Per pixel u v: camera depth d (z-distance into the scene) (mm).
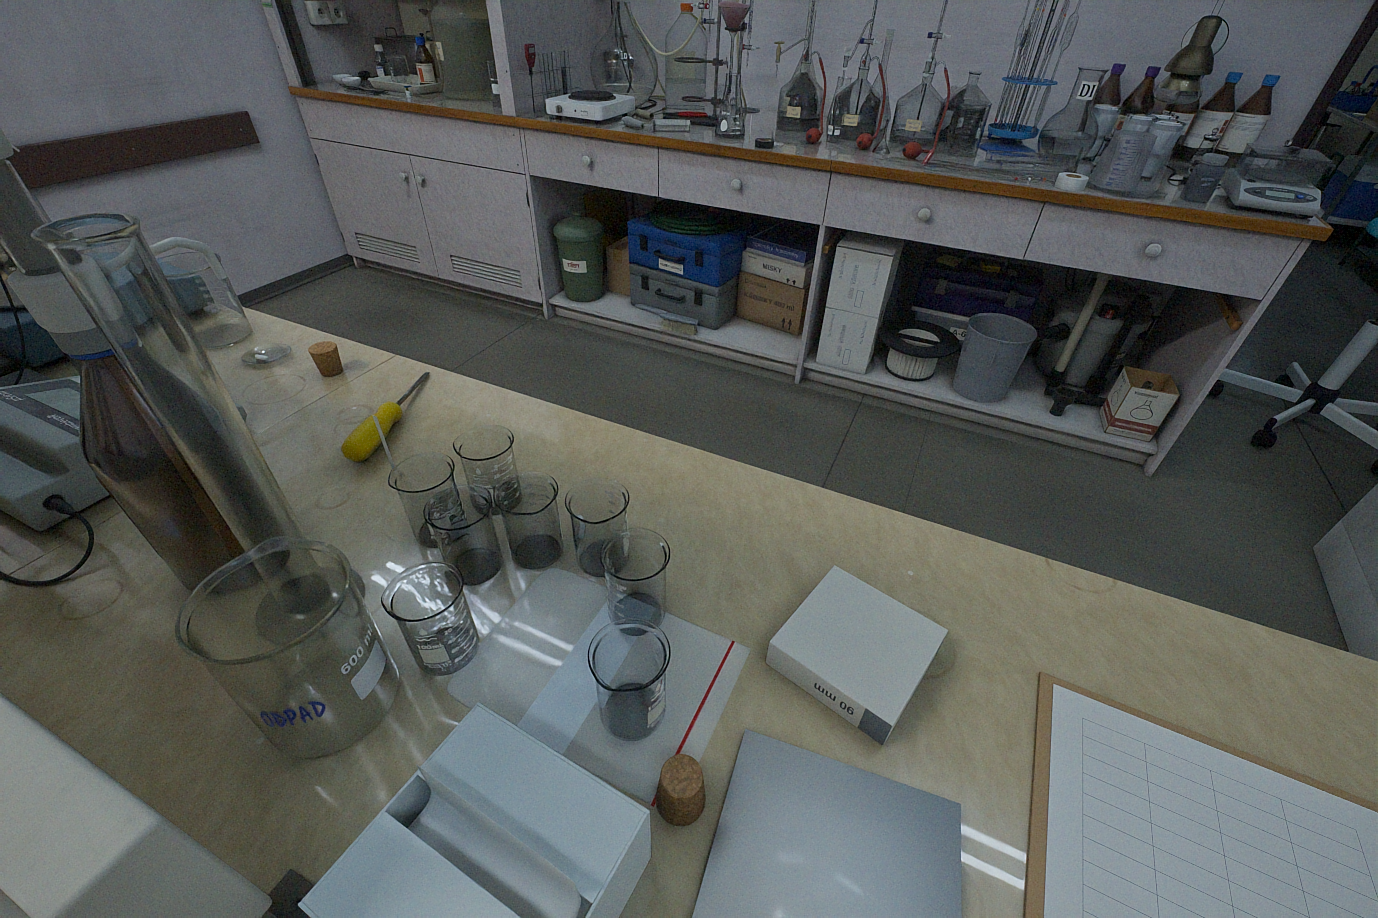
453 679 467
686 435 2069
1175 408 1904
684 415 2162
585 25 2399
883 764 426
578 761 421
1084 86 1749
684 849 381
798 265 2330
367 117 2505
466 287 2918
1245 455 2075
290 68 2520
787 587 547
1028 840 391
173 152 2302
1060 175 1645
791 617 485
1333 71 1791
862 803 400
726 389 2305
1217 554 1706
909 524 615
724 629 510
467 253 2697
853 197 1874
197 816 387
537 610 519
